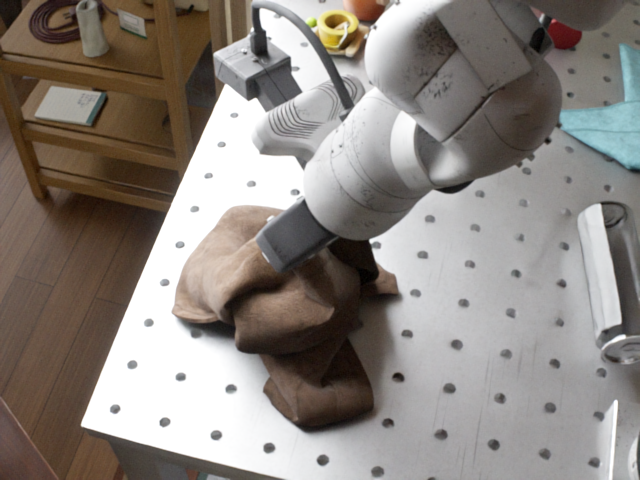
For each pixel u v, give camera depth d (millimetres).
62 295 1828
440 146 461
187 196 928
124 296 1831
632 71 1061
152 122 1805
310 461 747
